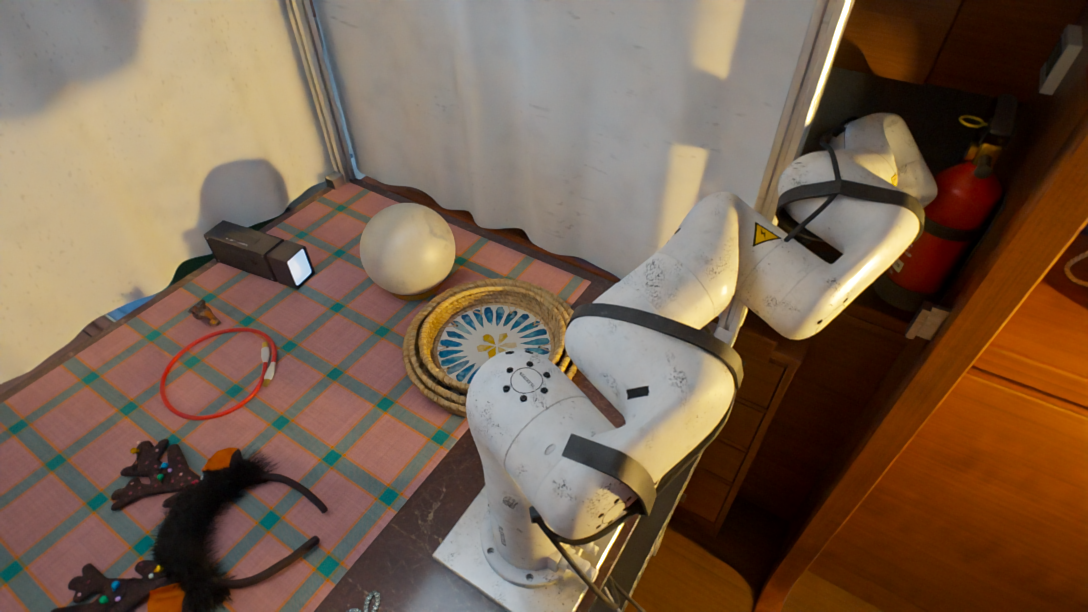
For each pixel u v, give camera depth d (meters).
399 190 1.415
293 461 0.812
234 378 0.917
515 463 0.483
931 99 1.364
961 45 0.981
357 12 1.046
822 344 1.199
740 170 0.826
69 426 0.857
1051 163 0.663
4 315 0.882
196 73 0.986
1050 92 0.842
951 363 0.836
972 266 0.866
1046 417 0.920
